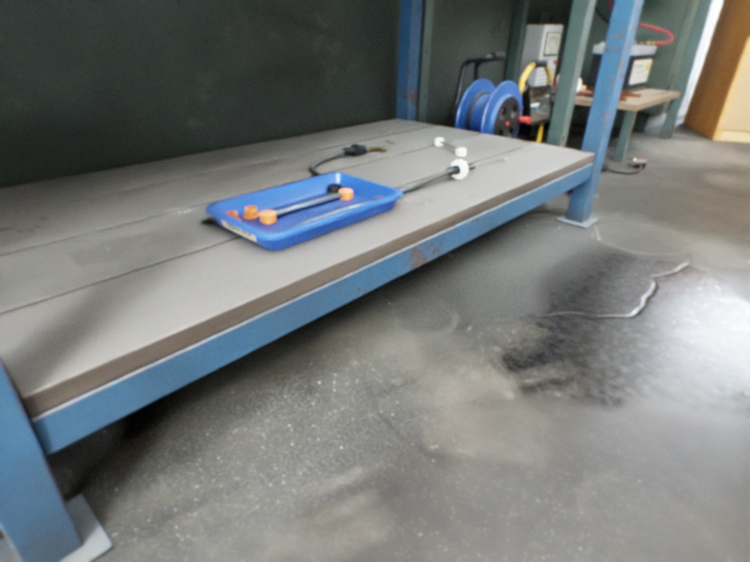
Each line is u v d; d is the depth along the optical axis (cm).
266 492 49.6
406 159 101.8
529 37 186.6
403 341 73.6
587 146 111.0
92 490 49.4
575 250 104.9
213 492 49.5
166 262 56.6
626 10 96.9
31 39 80.7
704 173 163.4
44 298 49.0
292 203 74.9
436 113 168.9
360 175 90.4
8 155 83.8
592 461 53.9
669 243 109.3
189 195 78.3
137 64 93.8
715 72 219.6
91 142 92.6
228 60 107.0
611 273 95.4
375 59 139.2
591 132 109.4
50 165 88.9
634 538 45.9
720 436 57.6
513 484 51.0
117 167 97.6
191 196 77.8
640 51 188.4
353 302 83.6
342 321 78.2
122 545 44.3
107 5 87.0
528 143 118.0
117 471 51.5
